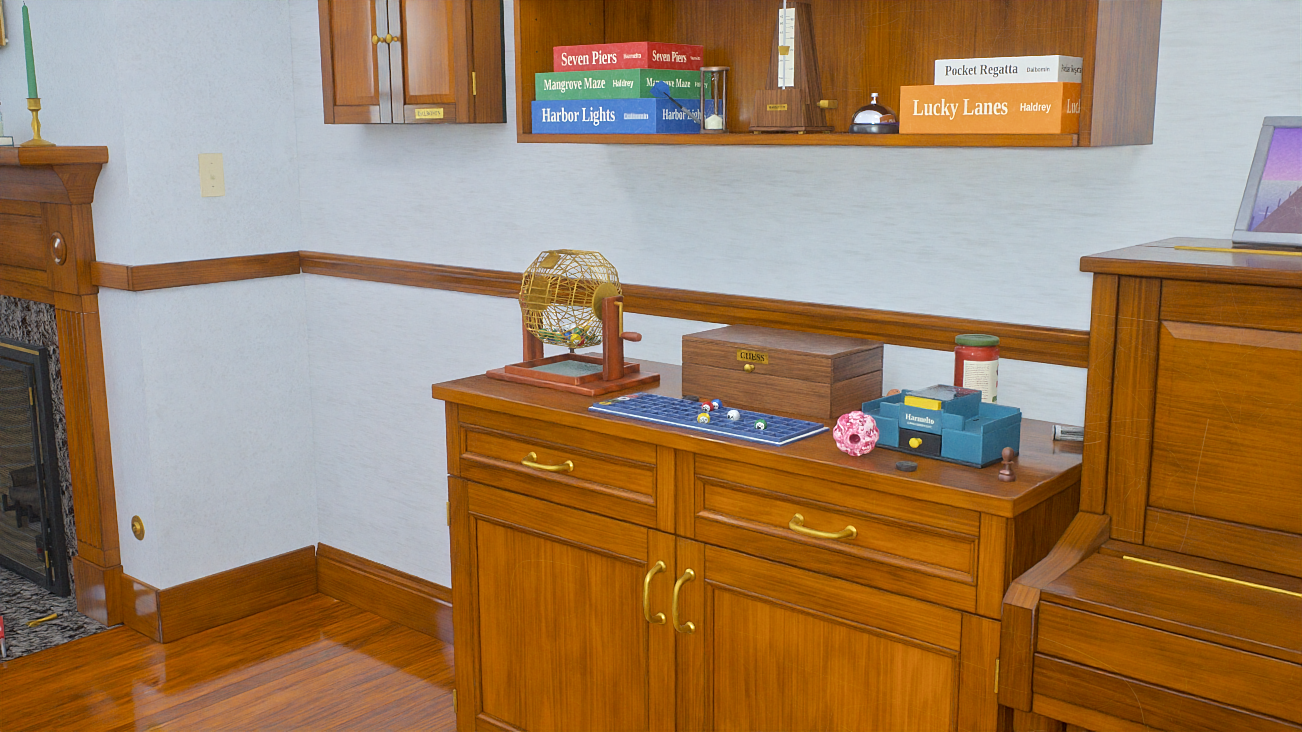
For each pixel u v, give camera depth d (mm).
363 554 3602
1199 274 1600
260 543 3586
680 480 2136
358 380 3497
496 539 2484
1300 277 1524
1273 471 1599
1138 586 1578
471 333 3158
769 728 2097
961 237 2253
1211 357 1629
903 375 2371
